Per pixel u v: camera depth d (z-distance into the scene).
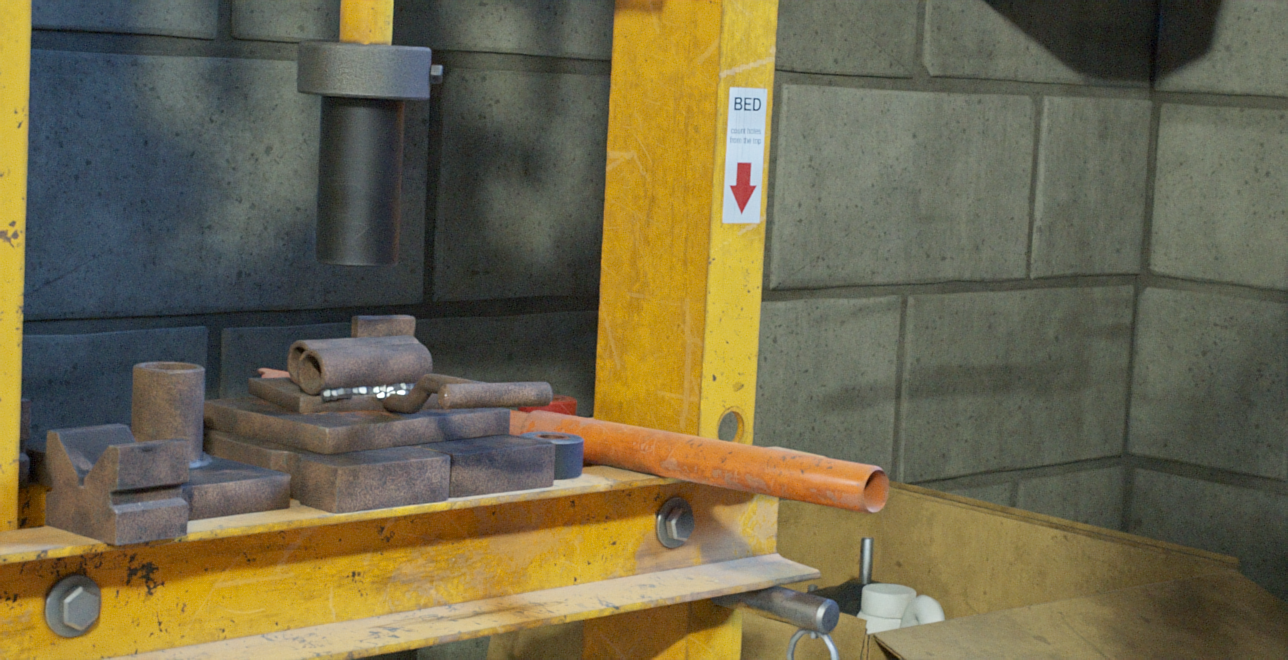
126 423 1.731
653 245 1.346
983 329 2.445
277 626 1.124
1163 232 2.613
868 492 1.170
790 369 2.240
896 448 2.373
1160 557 2.014
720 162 1.314
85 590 1.038
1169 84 2.602
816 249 2.249
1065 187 2.520
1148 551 2.023
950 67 2.362
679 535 1.299
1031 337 2.506
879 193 2.305
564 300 2.032
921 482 2.403
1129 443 2.654
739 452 1.203
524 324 1.995
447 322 1.937
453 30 1.907
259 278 1.800
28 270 1.661
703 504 1.324
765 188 1.342
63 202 1.675
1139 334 2.639
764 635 1.729
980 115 2.404
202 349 1.770
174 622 1.083
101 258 1.701
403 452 1.148
